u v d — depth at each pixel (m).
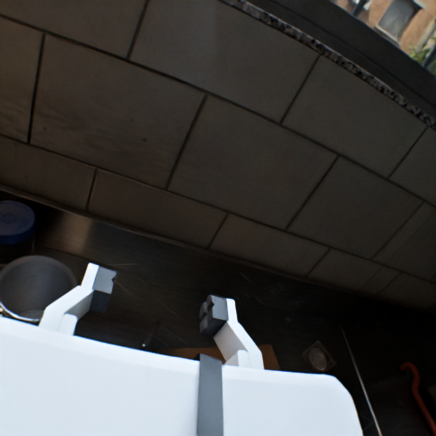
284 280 0.529
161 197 0.431
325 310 0.596
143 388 0.100
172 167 0.403
